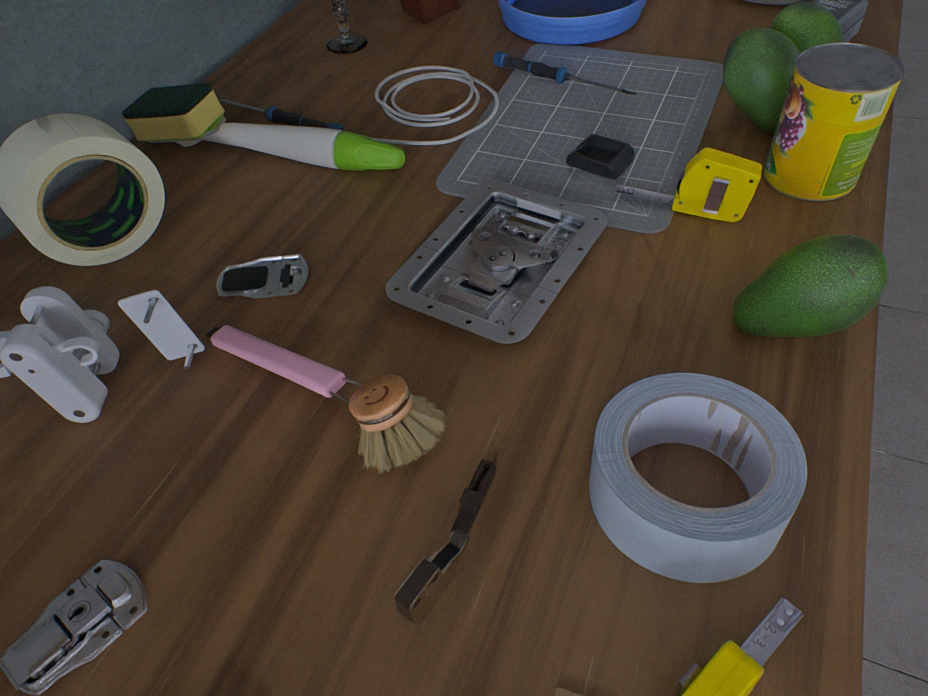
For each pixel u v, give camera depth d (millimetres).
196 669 396
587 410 493
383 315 568
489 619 402
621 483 397
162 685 392
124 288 609
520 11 833
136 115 718
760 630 384
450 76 811
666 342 530
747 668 325
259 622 410
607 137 709
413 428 453
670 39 839
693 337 532
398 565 427
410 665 389
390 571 425
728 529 376
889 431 1470
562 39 835
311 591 420
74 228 630
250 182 703
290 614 412
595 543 428
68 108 715
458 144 726
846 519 430
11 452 502
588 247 581
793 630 390
